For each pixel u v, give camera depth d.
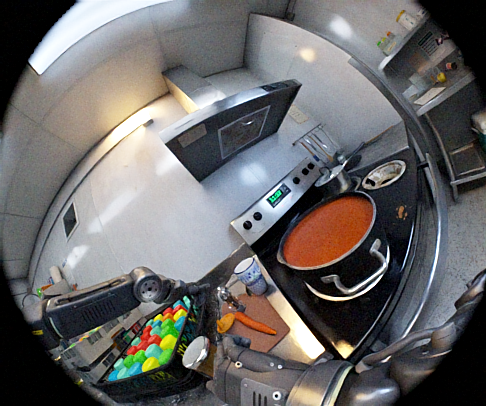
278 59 0.787
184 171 0.728
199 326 0.264
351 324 0.100
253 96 0.385
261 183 0.781
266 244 0.602
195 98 0.606
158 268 0.566
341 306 0.142
